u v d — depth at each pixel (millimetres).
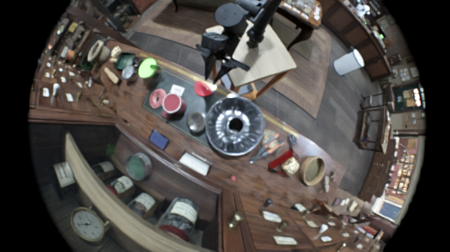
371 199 1057
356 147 1589
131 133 306
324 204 469
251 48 580
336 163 595
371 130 1644
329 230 231
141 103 542
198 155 551
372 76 1531
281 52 590
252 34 460
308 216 336
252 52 581
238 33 255
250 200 325
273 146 571
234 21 193
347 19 968
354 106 1597
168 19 1436
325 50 1572
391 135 1133
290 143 577
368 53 1169
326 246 135
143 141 317
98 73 521
